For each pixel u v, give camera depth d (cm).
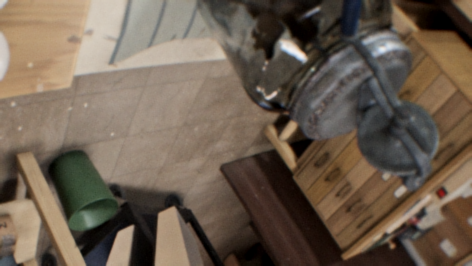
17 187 210.2
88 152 212.8
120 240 18.7
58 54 51.6
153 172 256.5
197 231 282.9
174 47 62.2
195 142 248.9
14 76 51.3
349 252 240.4
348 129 50.4
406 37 180.9
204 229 371.1
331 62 41.6
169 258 16.0
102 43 55.8
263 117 258.0
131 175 248.5
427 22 218.0
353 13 35.3
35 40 48.3
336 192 237.8
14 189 210.4
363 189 223.0
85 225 214.2
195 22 59.4
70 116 185.5
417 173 42.9
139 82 186.6
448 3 188.1
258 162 292.1
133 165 240.7
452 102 172.0
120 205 243.4
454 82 168.8
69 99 176.6
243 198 277.5
